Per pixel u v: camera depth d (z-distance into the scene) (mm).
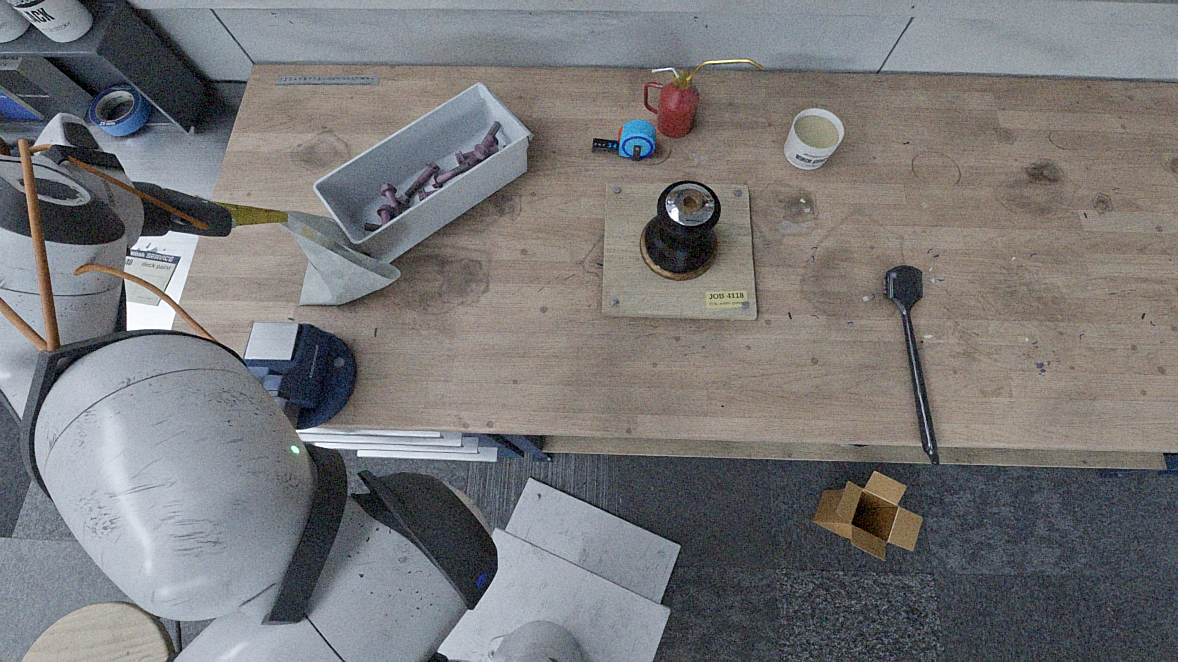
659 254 820
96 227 384
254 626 262
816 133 907
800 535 1579
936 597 1521
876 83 992
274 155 954
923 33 925
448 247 889
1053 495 1607
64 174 399
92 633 957
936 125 960
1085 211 899
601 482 1635
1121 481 1618
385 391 811
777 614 1512
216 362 294
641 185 903
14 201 350
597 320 844
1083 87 985
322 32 964
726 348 827
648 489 1627
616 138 957
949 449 1459
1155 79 998
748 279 845
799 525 1588
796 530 1584
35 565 1572
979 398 797
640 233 873
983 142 947
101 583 1555
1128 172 924
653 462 1653
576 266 875
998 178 922
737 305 830
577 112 976
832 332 834
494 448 1286
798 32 933
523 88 996
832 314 843
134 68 900
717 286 841
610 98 986
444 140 918
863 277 864
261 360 729
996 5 844
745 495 1618
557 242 890
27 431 254
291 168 944
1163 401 792
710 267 852
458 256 883
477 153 878
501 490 1630
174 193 552
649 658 825
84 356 266
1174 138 947
